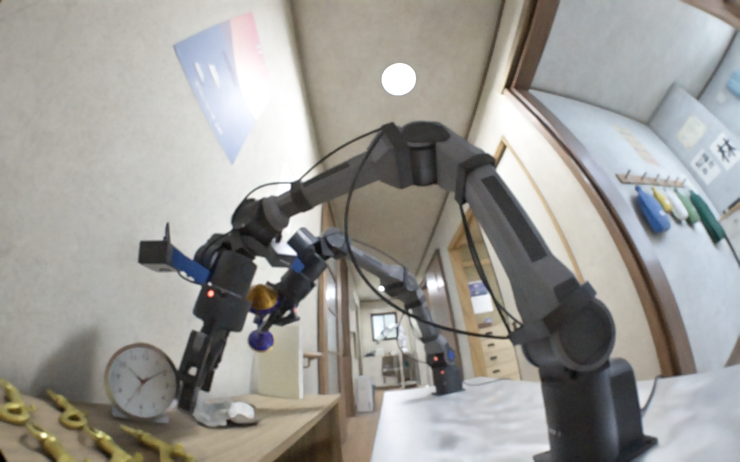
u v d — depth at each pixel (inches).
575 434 3.68
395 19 42.99
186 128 14.60
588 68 48.09
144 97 9.53
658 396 3.87
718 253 21.95
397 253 150.83
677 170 41.99
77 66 3.97
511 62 40.21
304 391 37.09
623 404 3.47
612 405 3.62
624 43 36.37
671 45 27.88
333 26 43.36
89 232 6.44
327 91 58.71
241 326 9.92
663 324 14.39
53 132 3.73
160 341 10.46
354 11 40.67
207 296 9.01
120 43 6.17
